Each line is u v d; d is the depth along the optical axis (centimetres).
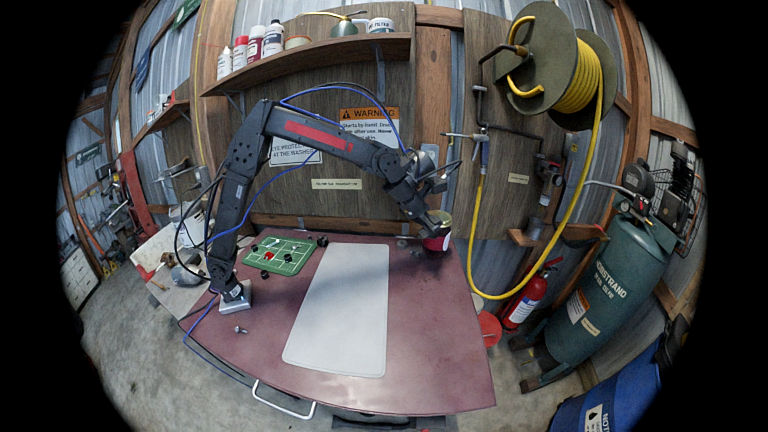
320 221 77.3
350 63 45.6
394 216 70.9
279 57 32.1
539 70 23.3
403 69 45.5
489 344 71.4
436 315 36.3
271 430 45.4
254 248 52.9
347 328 33.5
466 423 54.3
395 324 34.8
